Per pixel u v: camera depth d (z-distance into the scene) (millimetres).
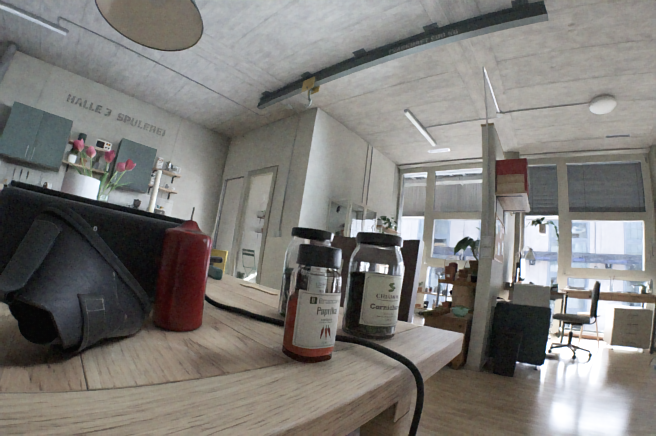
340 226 4161
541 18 1722
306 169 3984
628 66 1970
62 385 106
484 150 2533
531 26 1986
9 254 178
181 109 4536
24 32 2254
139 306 196
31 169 2946
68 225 139
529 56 2345
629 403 1273
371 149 5287
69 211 141
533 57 2340
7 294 98
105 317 155
